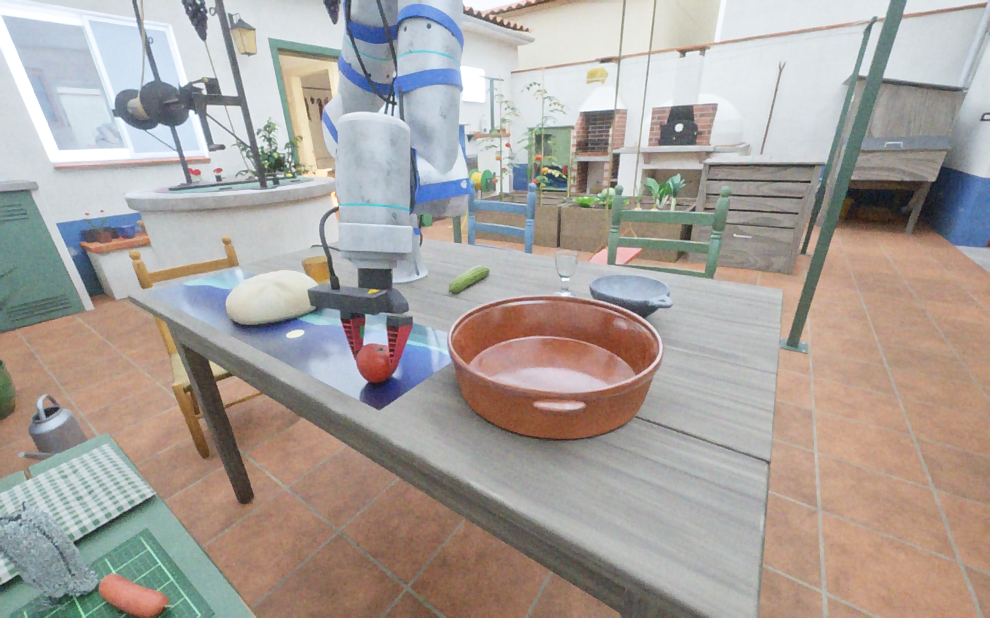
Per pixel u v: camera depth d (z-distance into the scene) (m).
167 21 3.407
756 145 5.745
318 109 8.553
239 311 0.816
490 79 4.936
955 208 3.978
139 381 2.092
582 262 1.161
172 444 1.633
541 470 0.444
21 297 2.768
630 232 3.752
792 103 5.373
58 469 0.858
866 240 4.095
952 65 4.499
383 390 0.597
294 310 0.844
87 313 3.015
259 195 2.234
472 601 1.036
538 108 7.399
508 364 0.638
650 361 0.543
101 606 0.623
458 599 1.042
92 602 0.629
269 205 2.320
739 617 0.303
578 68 6.768
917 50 4.606
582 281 1.010
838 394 1.775
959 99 3.817
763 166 3.116
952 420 1.594
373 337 0.761
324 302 0.552
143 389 2.020
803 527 1.193
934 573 1.058
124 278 3.270
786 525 1.201
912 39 4.600
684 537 0.364
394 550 1.174
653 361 0.515
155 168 3.544
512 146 7.964
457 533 1.217
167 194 2.227
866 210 4.875
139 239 3.274
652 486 0.418
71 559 0.631
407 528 1.239
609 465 0.447
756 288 0.923
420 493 1.360
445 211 0.691
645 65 6.196
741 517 0.381
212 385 1.181
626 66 6.349
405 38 0.617
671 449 0.466
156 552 0.704
